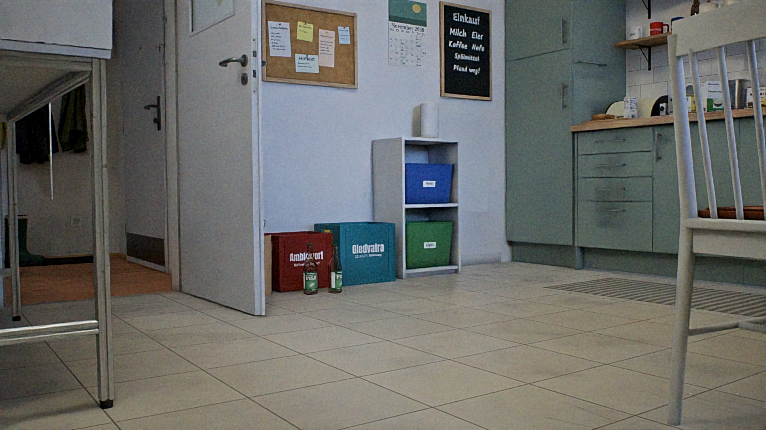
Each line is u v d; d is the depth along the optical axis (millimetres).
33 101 2249
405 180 3987
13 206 2730
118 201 5365
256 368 2007
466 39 4562
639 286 3540
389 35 4224
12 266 2727
